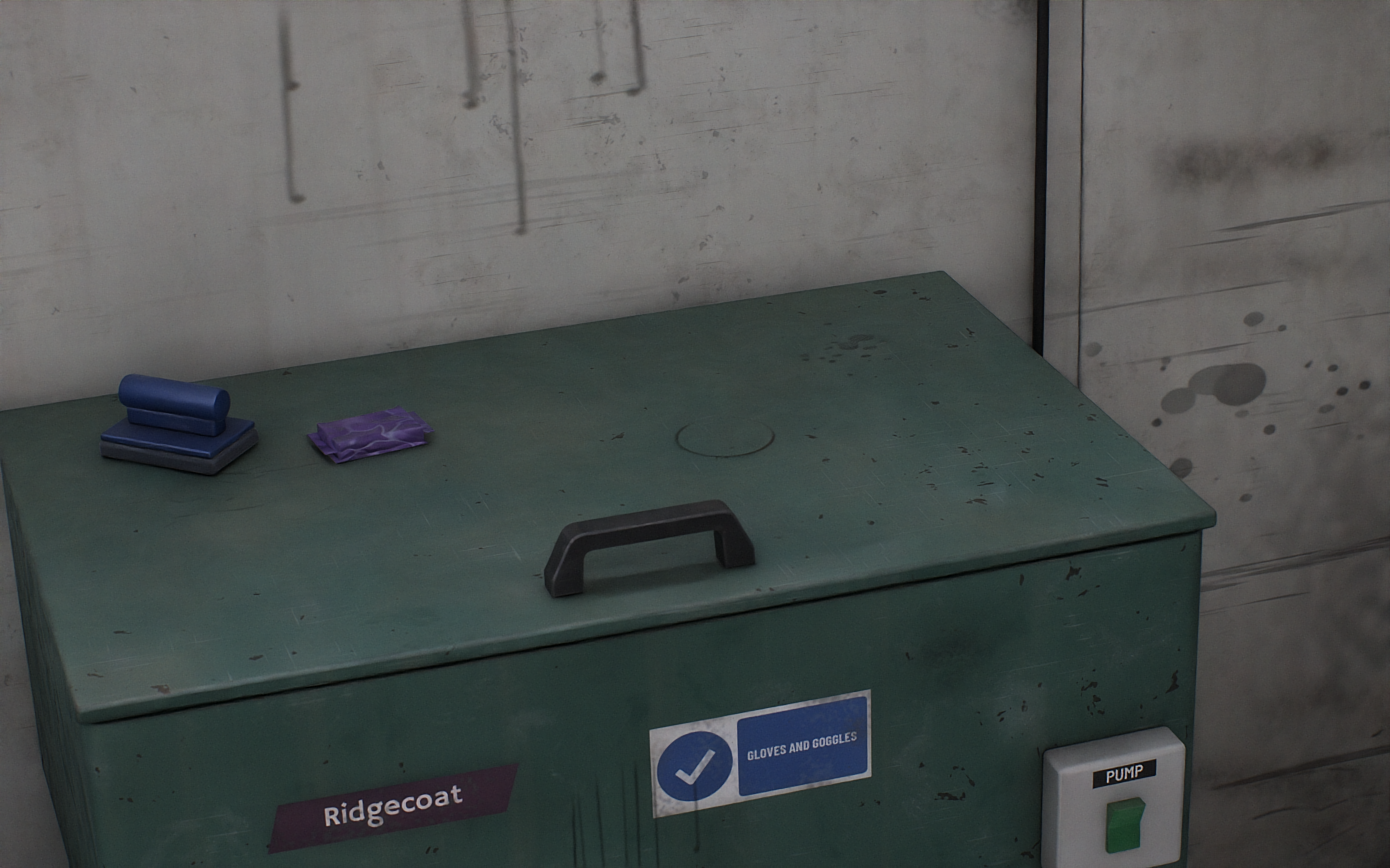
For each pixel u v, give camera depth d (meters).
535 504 2.254
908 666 2.176
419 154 2.524
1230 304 2.812
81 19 2.396
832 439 2.341
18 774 2.620
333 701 2.050
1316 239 2.814
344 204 2.520
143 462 2.338
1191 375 2.827
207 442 2.326
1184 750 2.235
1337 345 2.864
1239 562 2.922
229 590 2.142
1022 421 2.359
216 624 2.096
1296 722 3.015
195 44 2.432
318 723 2.053
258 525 2.237
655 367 2.481
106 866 2.054
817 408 2.395
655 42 2.549
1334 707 3.023
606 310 2.626
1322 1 2.724
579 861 2.154
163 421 2.347
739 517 2.223
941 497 2.241
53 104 2.415
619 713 2.119
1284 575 2.944
